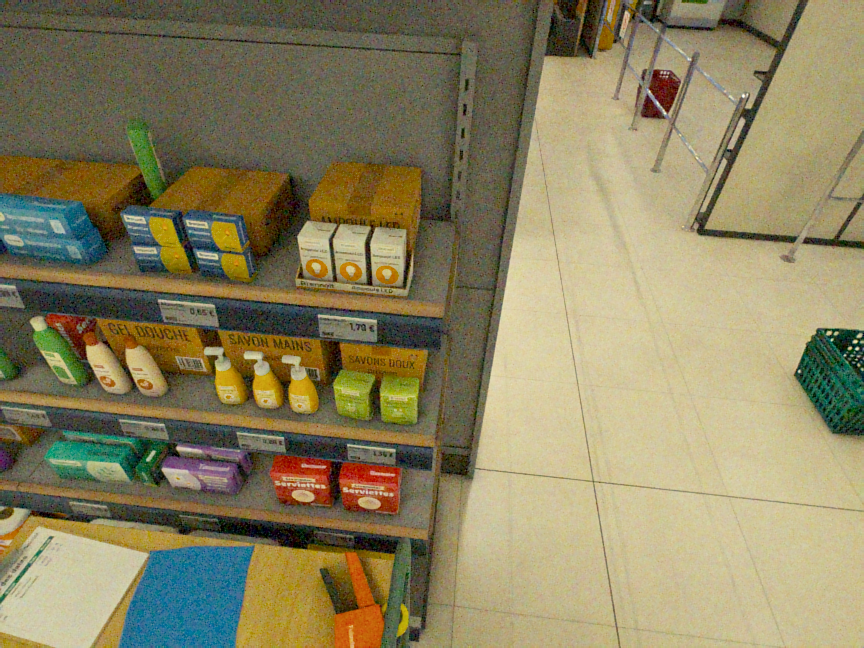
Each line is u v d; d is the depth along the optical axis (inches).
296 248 44.67
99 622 41.29
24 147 50.16
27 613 41.62
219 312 40.40
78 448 58.66
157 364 52.47
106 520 67.01
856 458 94.89
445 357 57.89
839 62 121.52
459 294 62.37
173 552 45.88
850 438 98.39
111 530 47.30
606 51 332.42
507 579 76.22
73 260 41.65
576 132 218.75
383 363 49.85
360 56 41.31
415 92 42.73
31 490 59.02
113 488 59.89
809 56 121.36
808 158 137.04
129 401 49.98
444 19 43.08
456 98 42.70
